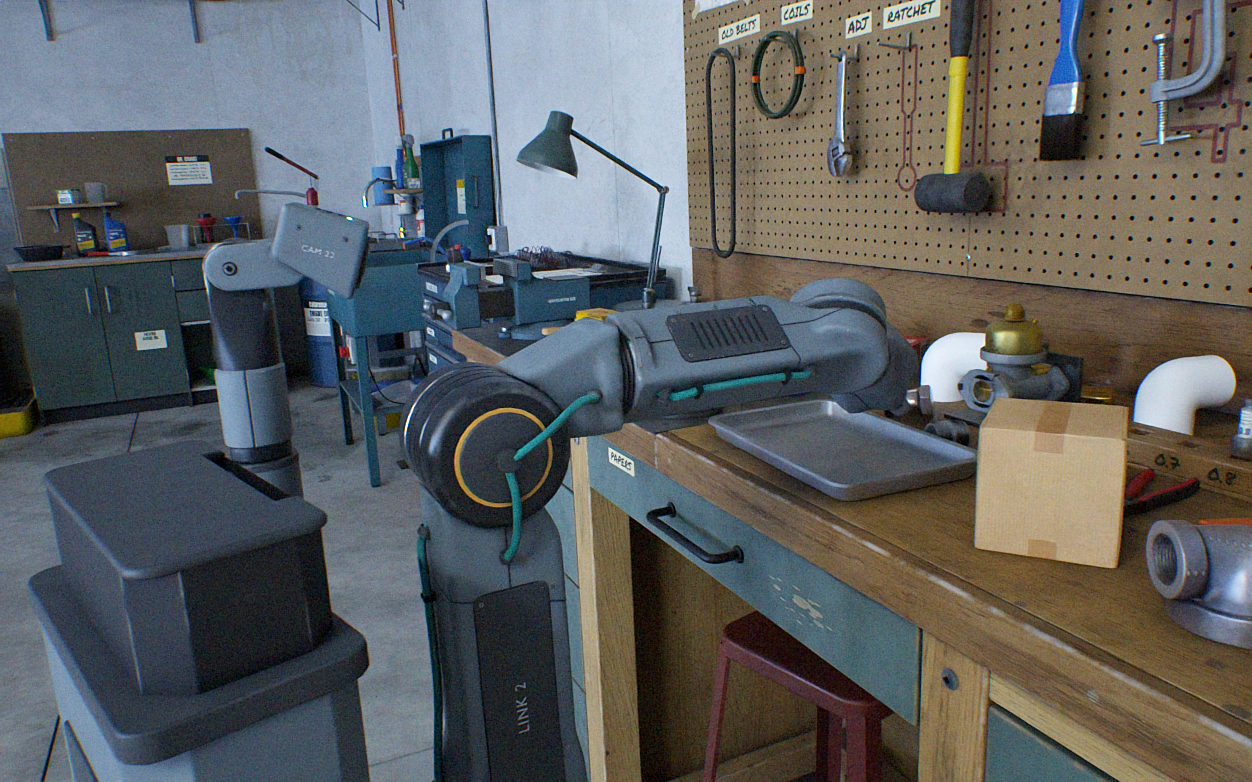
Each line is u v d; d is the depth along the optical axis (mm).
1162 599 645
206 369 5331
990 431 716
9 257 5243
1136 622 615
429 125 4558
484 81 3641
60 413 5061
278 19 5608
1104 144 1156
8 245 5230
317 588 462
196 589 413
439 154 4322
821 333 717
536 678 653
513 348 1715
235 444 669
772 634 1218
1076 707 588
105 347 5032
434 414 592
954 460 933
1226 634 580
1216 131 1028
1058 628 615
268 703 426
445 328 2573
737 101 1907
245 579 427
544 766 665
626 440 1198
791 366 700
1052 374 1074
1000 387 1032
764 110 1740
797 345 703
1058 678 598
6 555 3199
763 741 1776
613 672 1509
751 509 929
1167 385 969
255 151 5692
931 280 1496
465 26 3775
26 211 5231
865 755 1061
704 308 699
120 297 5017
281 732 434
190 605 412
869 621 816
